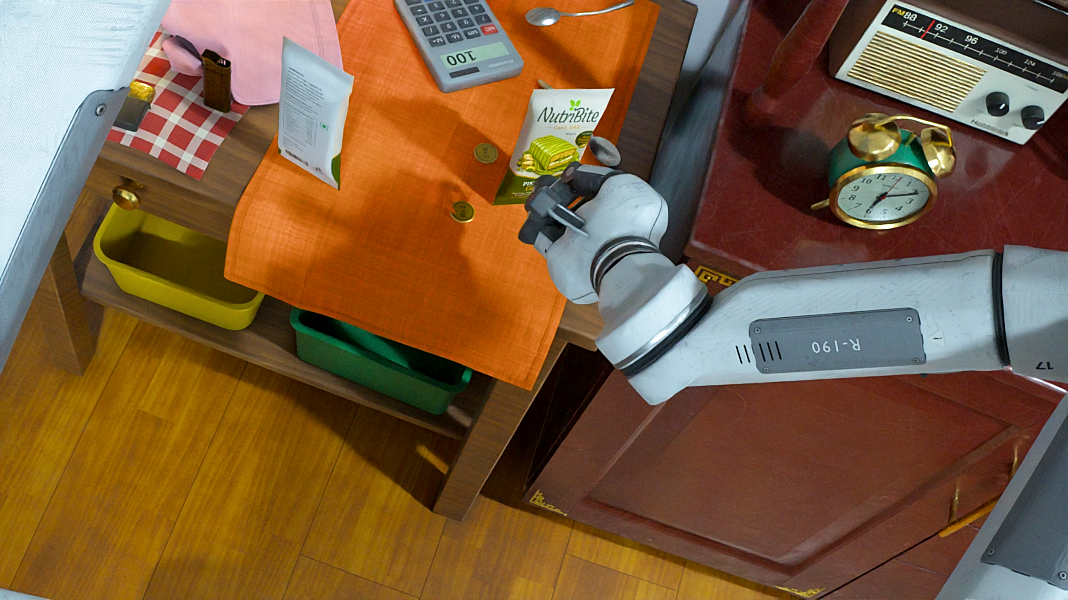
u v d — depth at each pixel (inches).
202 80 46.01
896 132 38.52
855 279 28.31
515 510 70.62
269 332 63.86
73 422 66.71
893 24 42.69
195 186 43.71
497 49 49.16
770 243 41.59
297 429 69.87
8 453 64.85
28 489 64.18
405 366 64.56
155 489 66.07
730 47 50.76
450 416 63.99
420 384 60.55
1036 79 43.41
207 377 70.07
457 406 64.36
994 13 42.35
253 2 48.29
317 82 39.22
